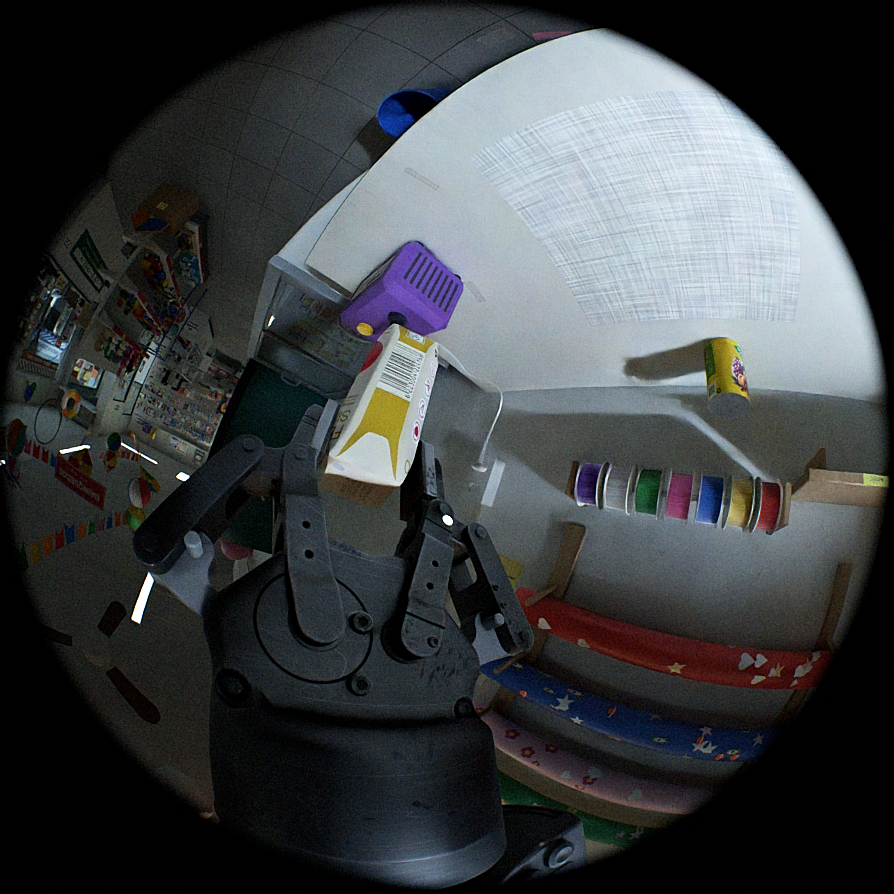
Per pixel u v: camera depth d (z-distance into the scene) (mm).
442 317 385
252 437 84
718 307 228
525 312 448
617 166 146
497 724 346
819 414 164
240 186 905
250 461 78
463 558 121
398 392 142
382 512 980
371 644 62
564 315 416
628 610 363
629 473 383
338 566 75
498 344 573
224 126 398
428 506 115
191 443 5526
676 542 353
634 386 516
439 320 386
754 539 240
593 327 411
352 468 118
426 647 62
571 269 318
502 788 235
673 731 146
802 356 157
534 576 523
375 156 789
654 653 247
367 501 145
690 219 152
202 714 570
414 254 345
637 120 80
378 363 146
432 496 122
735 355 247
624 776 142
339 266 461
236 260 1710
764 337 202
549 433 637
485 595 101
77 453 1132
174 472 4323
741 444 308
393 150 206
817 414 168
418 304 362
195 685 742
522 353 572
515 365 627
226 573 2341
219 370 5120
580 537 475
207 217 1116
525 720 365
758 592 196
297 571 61
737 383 239
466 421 857
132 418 4203
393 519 920
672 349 357
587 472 434
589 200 205
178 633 1049
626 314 346
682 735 128
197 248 1349
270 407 1523
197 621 1328
